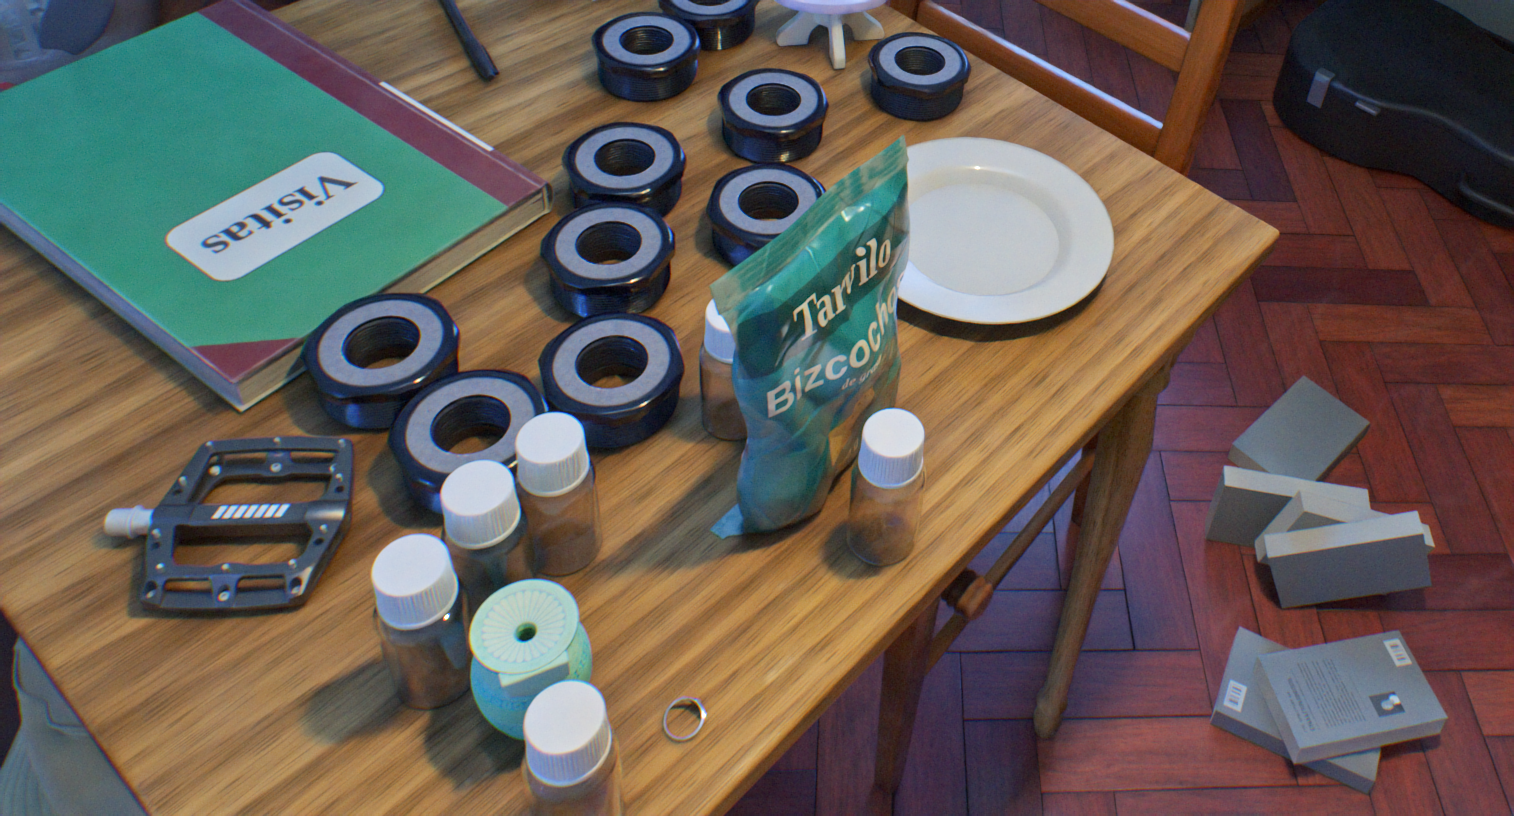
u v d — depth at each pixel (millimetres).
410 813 579
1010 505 753
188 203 815
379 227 820
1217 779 1384
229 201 821
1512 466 1783
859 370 680
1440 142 2195
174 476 695
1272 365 1873
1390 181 2257
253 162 851
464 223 832
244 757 589
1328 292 2011
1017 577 1545
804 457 685
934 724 1391
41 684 789
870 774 1341
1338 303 1995
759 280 613
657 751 615
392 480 710
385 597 566
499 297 824
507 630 589
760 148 948
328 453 718
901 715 1221
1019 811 1331
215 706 605
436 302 770
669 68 981
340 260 794
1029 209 950
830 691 654
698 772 610
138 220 798
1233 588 1572
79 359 745
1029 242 922
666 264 828
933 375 820
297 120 889
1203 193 999
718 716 632
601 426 730
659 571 688
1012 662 1459
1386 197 2219
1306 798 1381
